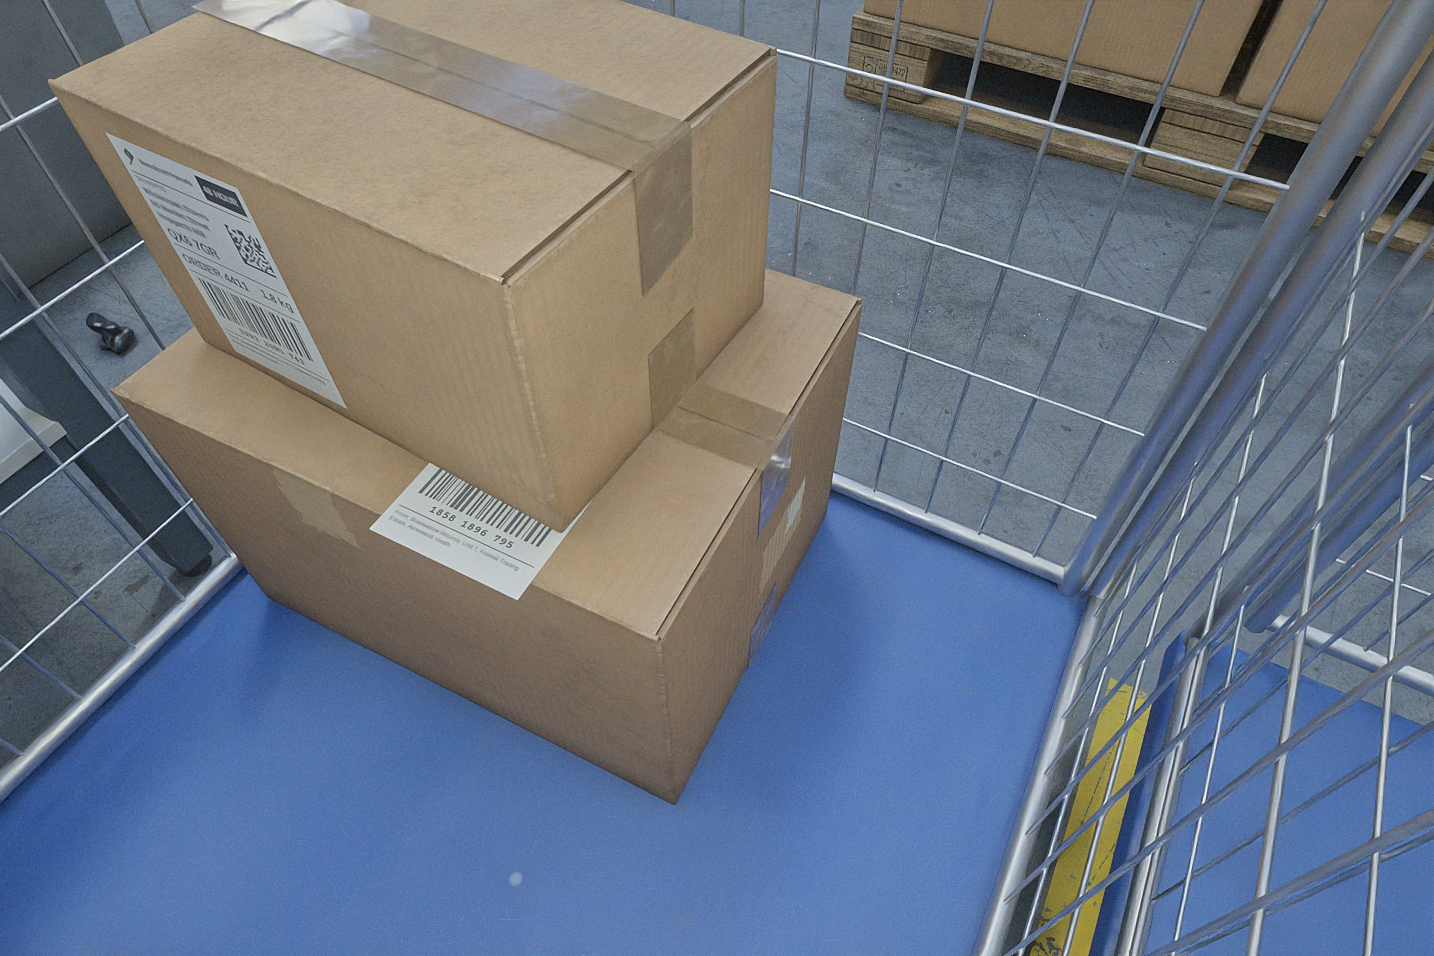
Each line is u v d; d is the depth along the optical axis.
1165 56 1.347
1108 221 0.534
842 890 0.630
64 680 0.908
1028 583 0.787
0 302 0.694
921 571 0.794
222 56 0.469
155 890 0.626
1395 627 0.422
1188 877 0.542
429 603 0.584
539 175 0.405
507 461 0.470
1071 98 1.627
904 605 0.772
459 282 0.375
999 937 0.595
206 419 0.551
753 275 0.582
